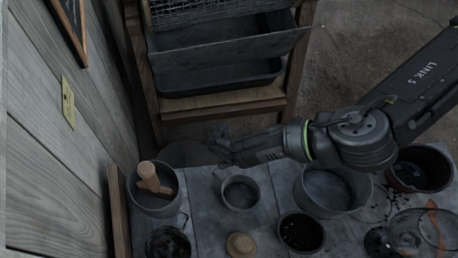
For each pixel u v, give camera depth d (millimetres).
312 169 893
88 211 794
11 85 515
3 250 419
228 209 922
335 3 1882
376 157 566
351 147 567
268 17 1477
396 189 833
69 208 674
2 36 510
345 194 864
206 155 1576
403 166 852
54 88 702
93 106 1014
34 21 652
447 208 806
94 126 986
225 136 740
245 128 1797
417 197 827
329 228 852
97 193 899
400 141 571
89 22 1155
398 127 557
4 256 419
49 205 581
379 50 1752
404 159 849
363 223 838
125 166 1393
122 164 1333
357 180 815
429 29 1724
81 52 877
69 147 735
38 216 533
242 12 1188
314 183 888
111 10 1742
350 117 573
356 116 570
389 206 835
